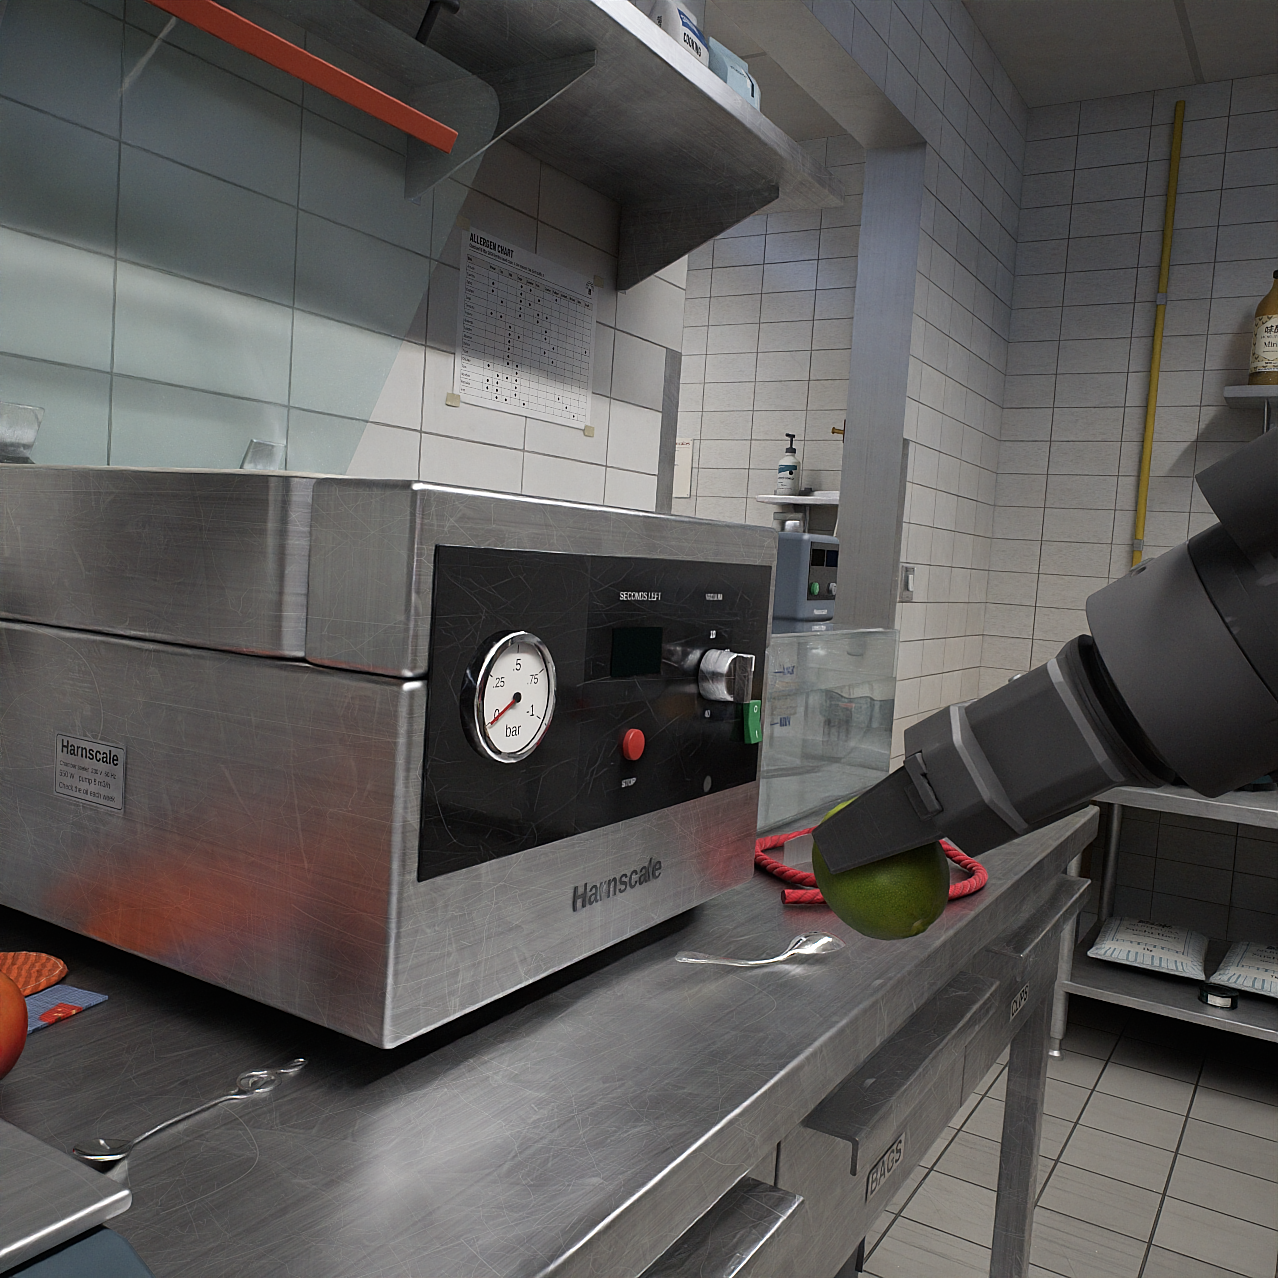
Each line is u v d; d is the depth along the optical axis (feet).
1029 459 11.479
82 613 2.268
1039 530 11.445
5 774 2.422
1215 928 10.699
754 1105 1.917
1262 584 1.249
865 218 9.256
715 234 5.150
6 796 2.422
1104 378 11.096
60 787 2.317
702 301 13.364
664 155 4.694
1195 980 9.502
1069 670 1.421
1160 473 10.856
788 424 12.833
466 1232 1.490
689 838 2.694
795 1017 2.273
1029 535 11.496
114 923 2.236
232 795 2.047
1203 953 9.740
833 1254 2.537
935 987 2.804
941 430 9.965
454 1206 1.547
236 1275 1.373
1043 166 11.346
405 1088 1.871
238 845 2.042
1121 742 1.375
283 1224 1.481
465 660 1.932
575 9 3.484
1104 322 11.084
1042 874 3.797
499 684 1.998
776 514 4.991
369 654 1.864
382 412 4.247
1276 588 1.239
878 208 9.197
